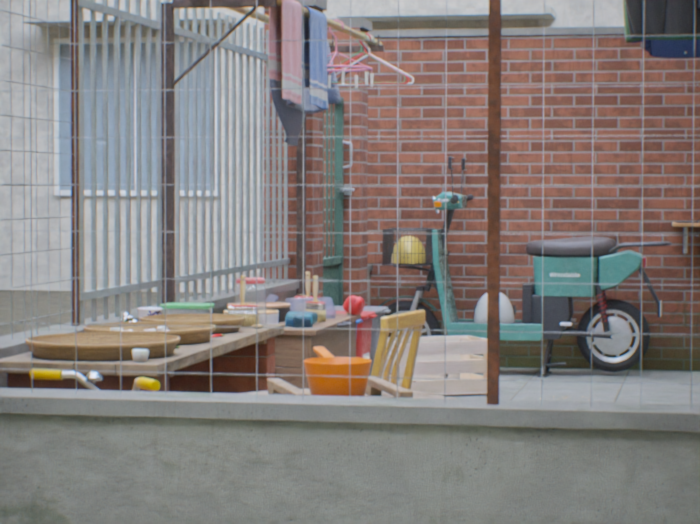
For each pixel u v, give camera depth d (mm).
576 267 9840
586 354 9952
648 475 3614
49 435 3852
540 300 9896
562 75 10292
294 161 8724
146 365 4819
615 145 10251
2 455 3874
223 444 3779
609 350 9928
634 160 10234
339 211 9849
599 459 3632
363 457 3724
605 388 9337
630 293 10267
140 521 3821
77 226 5799
